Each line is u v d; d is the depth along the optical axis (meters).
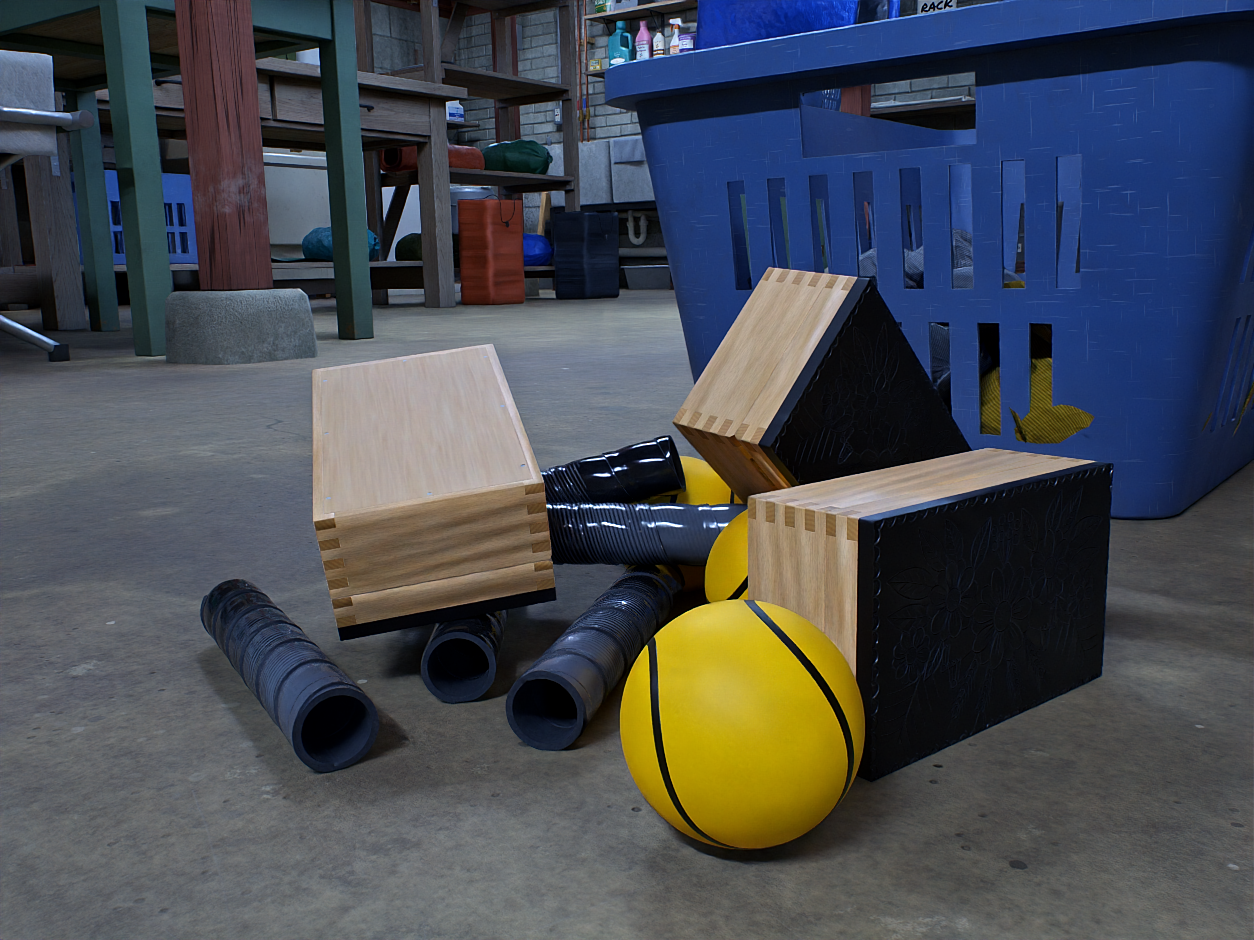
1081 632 0.399
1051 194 0.622
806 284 0.445
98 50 2.510
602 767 0.347
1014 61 0.614
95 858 0.301
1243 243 0.618
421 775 0.345
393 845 0.303
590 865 0.291
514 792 0.332
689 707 0.273
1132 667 0.421
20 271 3.309
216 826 0.316
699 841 0.302
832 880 0.281
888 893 0.275
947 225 0.662
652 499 0.496
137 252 2.096
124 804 0.331
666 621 0.487
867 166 0.681
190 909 0.275
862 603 0.326
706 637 0.282
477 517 0.392
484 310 4.044
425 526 0.389
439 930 0.264
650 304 4.270
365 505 0.385
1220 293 0.607
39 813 0.327
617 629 0.407
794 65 0.671
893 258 0.688
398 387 0.468
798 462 0.421
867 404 0.444
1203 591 0.513
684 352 1.947
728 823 0.274
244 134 1.938
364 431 0.434
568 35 5.152
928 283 0.679
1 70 1.809
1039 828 0.305
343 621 0.399
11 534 0.681
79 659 0.456
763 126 0.716
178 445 1.019
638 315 3.383
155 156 2.095
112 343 2.561
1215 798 0.320
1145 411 0.627
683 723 0.273
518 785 0.337
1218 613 0.482
